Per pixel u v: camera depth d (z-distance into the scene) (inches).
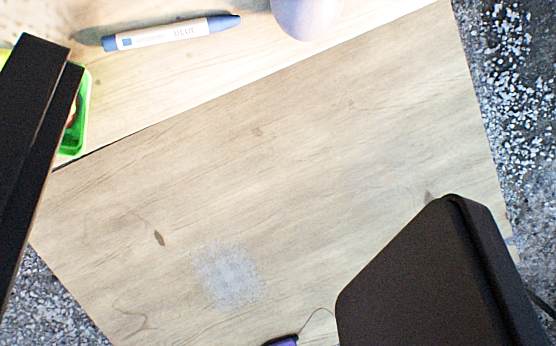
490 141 58.71
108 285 59.08
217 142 53.76
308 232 60.09
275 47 18.77
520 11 53.12
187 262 59.35
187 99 19.09
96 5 17.30
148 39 17.53
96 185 53.79
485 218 2.98
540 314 71.71
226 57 18.66
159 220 56.57
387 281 3.25
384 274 3.30
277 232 59.46
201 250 58.96
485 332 2.47
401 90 54.38
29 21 17.15
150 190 54.92
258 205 57.61
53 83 2.08
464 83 55.11
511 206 63.20
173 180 54.83
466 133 57.67
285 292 63.23
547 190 62.90
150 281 59.69
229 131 53.45
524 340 2.39
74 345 61.94
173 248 58.31
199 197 56.12
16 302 58.58
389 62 52.90
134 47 17.76
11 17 17.01
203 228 57.80
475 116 56.95
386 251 3.35
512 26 53.37
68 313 60.26
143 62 18.30
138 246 57.54
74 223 55.23
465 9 51.93
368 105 54.53
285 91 52.54
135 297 60.30
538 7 53.22
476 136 58.02
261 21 18.31
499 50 54.59
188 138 53.12
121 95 18.67
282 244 60.25
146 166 53.72
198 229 57.76
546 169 61.77
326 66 52.09
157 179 54.51
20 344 61.06
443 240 2.92
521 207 63.58
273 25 18.43
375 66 52.86
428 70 53.89
